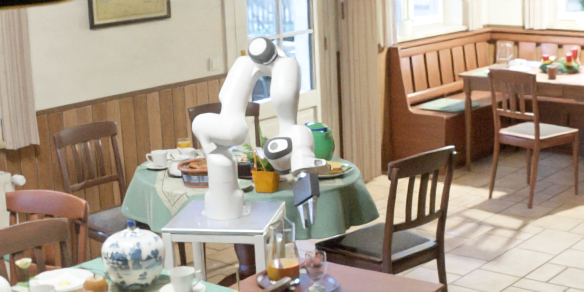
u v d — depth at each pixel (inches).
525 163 290.58
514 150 304.79
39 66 194.67
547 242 217.29
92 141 206.96
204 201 152.83
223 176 141.54
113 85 209.89
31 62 193.07
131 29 211.87
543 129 249.41
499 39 323.79
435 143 280.29
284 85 137.63
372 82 272.24
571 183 265.53
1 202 185.15
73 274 122.63
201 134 142.08
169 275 114.05
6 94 185.27
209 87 231.64
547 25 311.17
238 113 140.15
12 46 185.29
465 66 319.00
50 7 194.97
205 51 229.60
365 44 266.79
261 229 137.11
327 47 264.01
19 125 188.61
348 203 163.68
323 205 159.02
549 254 209.18
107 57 207.75
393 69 285.12
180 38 223.13
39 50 194.21
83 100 204.19
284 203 150.30
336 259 165.80
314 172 134.22
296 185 133.81
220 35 232.74
